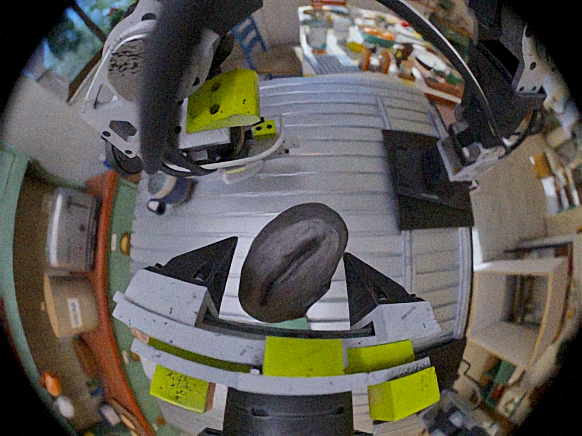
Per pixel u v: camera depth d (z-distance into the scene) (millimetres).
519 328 411
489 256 957
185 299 66
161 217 400
